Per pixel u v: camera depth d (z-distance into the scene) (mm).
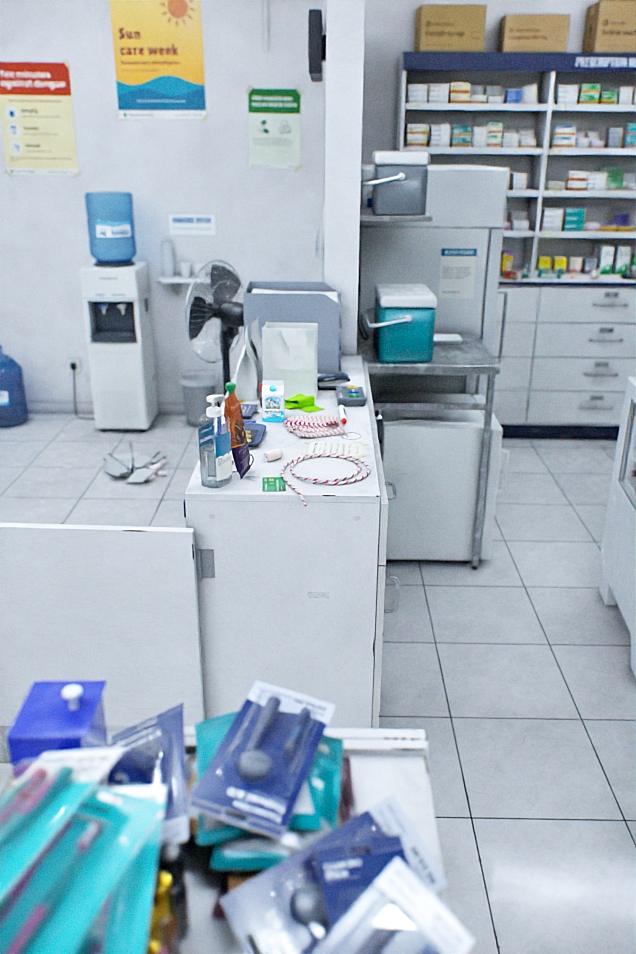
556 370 4713
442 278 3499
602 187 4566
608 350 4664
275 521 1880
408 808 882
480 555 3431
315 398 2528
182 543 1866
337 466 2017
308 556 1913
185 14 4452
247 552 1912
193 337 3259
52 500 4043
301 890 726
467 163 4710
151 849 673
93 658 1999
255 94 4597
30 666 2017
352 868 735
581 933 1855
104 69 4562
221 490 1874
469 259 3468
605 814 2183
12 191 4814
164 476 4340
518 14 4238
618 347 4657
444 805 2209
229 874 773
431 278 3500
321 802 808
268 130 4666
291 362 2490
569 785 2281
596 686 2696
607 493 4174
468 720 2533
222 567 1928
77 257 4953
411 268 3486
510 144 4498
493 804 2213
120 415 4928
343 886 722
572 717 2550
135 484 4237
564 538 3698
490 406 3149
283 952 704
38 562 1904
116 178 4779
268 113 4632
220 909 762
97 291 4651
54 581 1921
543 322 4623
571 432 4912
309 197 4803
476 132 4460
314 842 768
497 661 2821
